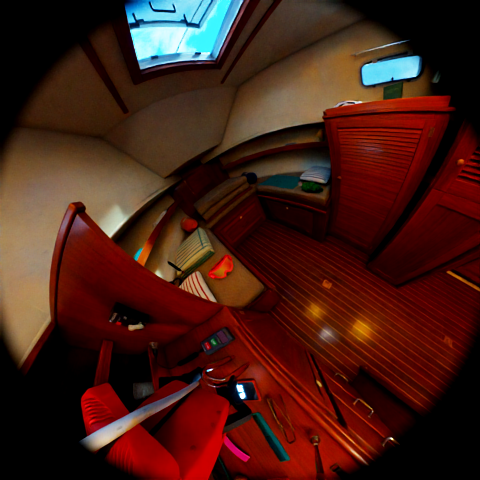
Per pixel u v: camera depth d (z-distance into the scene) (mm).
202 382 111
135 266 121
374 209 343
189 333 275
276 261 1197
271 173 1525
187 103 310
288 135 867
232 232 1473
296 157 1095
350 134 192
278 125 654
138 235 708
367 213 422
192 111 413
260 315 524
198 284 587
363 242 576
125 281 108
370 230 452
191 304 231
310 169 885
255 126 757
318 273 850
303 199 890
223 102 456
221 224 1341
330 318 504
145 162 550
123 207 375
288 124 595
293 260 1098
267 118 615
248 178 1431
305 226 1093
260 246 1454
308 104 296
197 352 199
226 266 635
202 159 1447
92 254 54
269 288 542
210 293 552
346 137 229
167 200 1366
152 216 978
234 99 458
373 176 234
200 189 1759
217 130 827
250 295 514
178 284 793
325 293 685
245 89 332
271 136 993
